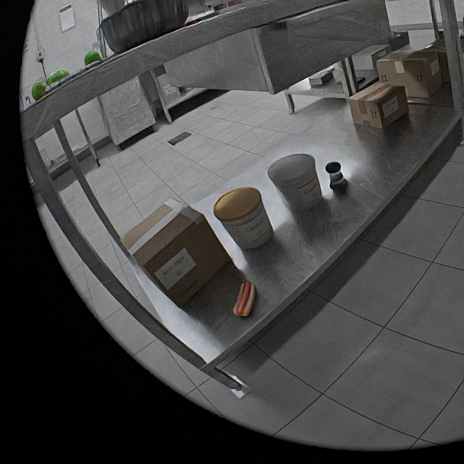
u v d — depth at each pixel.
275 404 0.510
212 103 3.445
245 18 0.585
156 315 0.796
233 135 2.409
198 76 0.880
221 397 0.502
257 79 0.687
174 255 0.695
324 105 2.624
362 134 1.562
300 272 0.810
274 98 3.088
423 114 1.632
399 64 1.819
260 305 0.697
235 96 3.491
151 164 2.162
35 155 0.260
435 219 1.195
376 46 2.827
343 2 0.770
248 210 0.886
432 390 0.532
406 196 1.371
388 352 0.684
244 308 0.658
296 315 0.853
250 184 1.308
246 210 0.890
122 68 0.391
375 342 0.726
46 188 0.273
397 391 0.549
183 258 0.720
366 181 1.193
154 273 0.618
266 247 0.926
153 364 0.556
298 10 0.693
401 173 1.197
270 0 0.629
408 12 4.855
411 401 0.509
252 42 0.644
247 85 0.723
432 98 1.798
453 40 1.465
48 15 2.019
